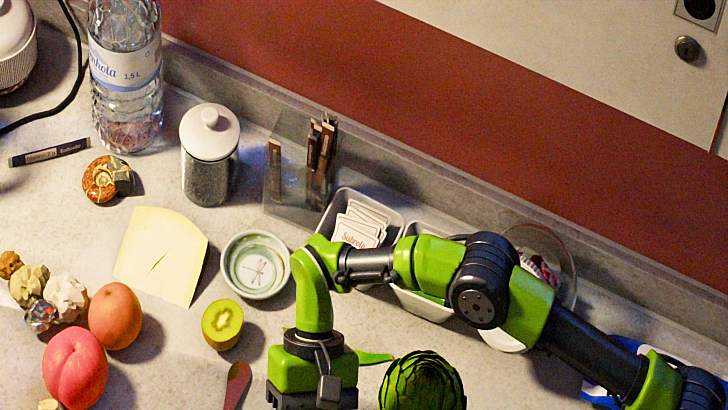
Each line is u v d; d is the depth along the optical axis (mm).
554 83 1800
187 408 1782
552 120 1837
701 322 1907
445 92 1887
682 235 1857
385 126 1970
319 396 1483
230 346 1813
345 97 1969
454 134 1924
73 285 1803
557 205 1920
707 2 1226
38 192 1946
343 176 2017
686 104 1301
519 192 1936
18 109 2025
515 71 1815
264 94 2006
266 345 1846
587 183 1874
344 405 1588
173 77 2064
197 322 1855
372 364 1847
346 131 1981
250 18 1957
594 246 1912
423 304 1851
